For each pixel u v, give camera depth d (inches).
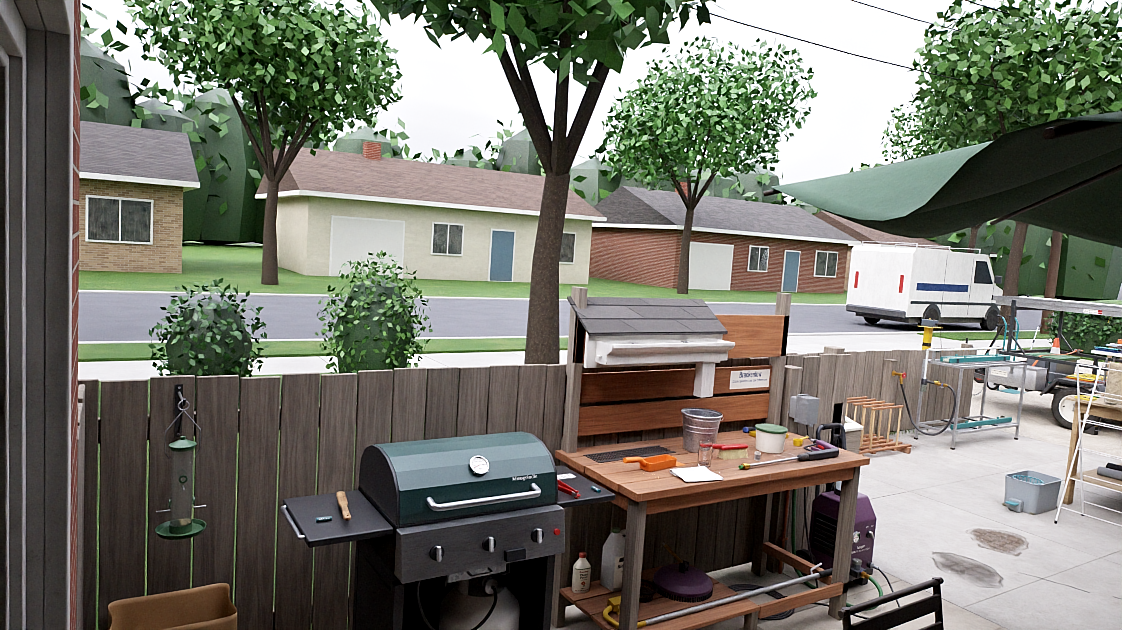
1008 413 376.77
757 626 143.89
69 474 31.88
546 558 108.27
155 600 102.06
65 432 31.01
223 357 264.94
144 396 101.21
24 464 29.74
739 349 154.73
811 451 144.98
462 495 100.36
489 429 129.91
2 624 29.02
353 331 294.46
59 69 29.54
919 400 305.68
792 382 164.52
